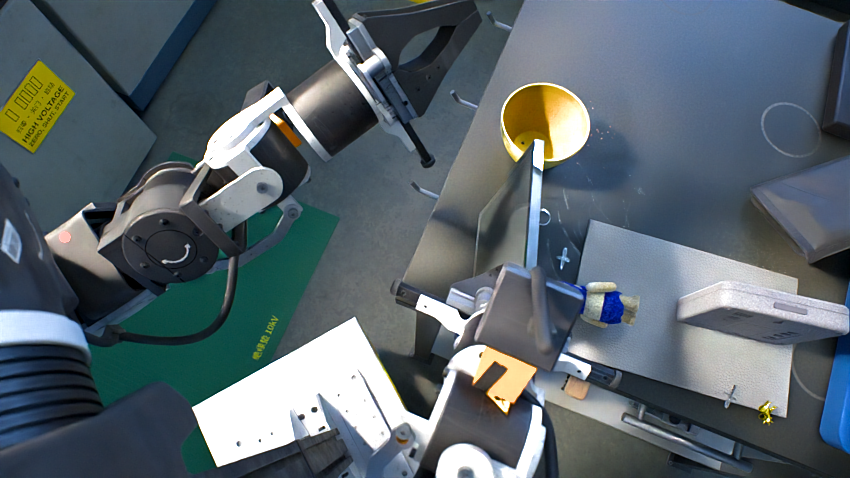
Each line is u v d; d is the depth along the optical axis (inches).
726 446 42.81
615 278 22.90
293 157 14.57
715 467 42.31
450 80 62.74
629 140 25.18
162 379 51.75
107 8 48.89
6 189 8.36
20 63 38.62
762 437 21.15
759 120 25.64
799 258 23.50
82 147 47.75
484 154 24.84
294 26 64.84
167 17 57.07
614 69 26.39
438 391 10.47
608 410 43.59
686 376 21.66
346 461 29.78
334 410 33.19
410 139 16.12
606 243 23.38
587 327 22.23
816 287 23.10
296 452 20.40
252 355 52.55
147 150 56.79
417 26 13.99
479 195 24.21
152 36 56.03
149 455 7.88
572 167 24.70
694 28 27.26
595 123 25.43
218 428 33.13
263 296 54.42
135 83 56.36
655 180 24.56
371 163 59.31
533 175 16.73
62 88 43.10
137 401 8.47
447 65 14.93
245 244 14.57
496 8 66.07
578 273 23.00
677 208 24.15
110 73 52.47
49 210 46.80
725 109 25.79
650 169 24.73
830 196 22.37
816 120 25.70
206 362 52.28
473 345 12.38
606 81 26.17
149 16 54.46
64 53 42.01
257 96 16.43
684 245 23.61
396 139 60.26
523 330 9.78
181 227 13.70
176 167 15.57
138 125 53.89
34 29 38.63
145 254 13.87
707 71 26.46
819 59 26.83
